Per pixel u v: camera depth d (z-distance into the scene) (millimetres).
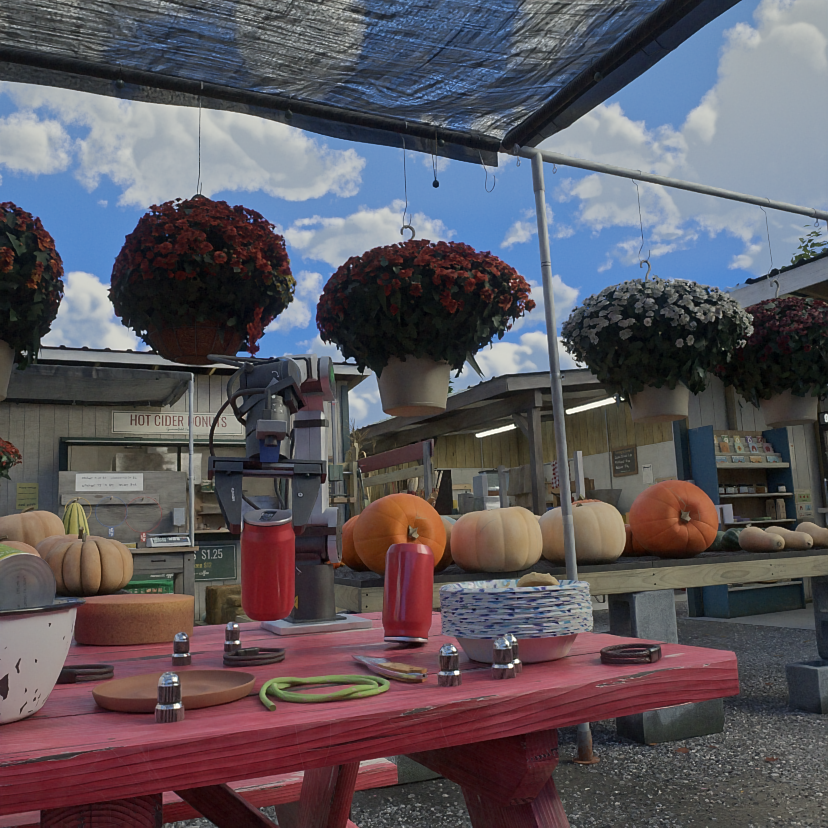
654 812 2346
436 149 3094
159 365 9016
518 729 708
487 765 803
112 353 8740
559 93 2875
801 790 2465
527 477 9546
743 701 3758
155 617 1193
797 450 8310
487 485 10923
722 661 820
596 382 8838
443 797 2602
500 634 838
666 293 3322
